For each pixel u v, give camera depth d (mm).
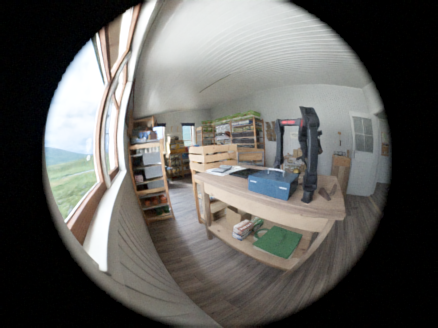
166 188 1472
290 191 449
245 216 1051
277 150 874
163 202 1512
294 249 505
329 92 1109
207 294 281
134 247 268
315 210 288
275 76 1670
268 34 378
